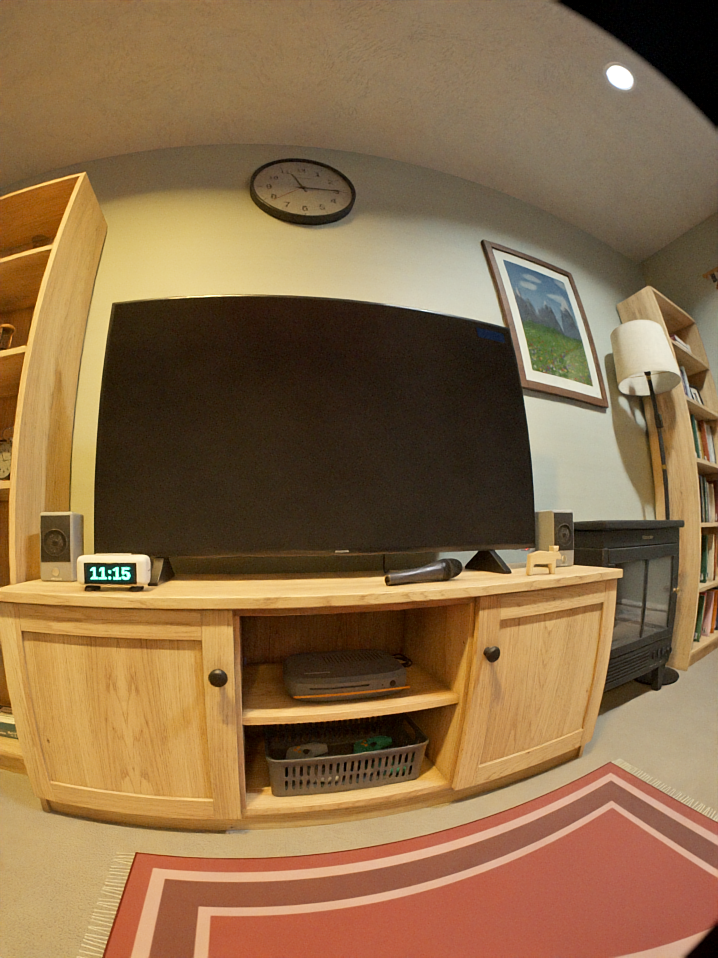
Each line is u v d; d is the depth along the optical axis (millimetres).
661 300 1021
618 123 431
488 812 646
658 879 201
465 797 727
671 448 1105
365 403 898
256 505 877
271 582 862
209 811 661
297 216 1133
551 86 453
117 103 822
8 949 232
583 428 1229
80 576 684
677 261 978
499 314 1216
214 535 871
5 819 581
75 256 925
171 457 869
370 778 776
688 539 1027
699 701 692
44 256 831
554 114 606
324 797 720
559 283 1236
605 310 1270
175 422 871
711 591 1040
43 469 924
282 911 443
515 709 713
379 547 891
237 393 881
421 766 801
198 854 603
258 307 889
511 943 258
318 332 896
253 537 876
